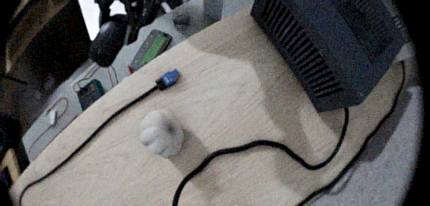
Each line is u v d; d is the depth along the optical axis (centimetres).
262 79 25.8
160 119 21.1
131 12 24.7
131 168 24.7
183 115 25.4
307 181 24.4
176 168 24.7
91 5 78.7
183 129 25.2
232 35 26.4
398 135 19.0
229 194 24.3
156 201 24.2
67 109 60.8
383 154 19.5
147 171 24.7
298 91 25.6
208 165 24.7
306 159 24.7
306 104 25.5
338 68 16.0
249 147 24.3
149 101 25.6
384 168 17.1
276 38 23.9
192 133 25.1
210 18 63.7
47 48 147.9
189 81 25.8
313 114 25.3
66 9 152.4
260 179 24.5
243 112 25.4
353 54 15.7
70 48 147.1
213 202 24.2
